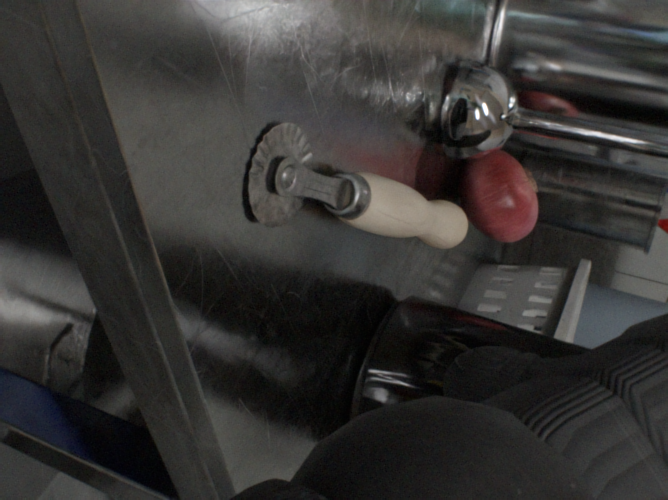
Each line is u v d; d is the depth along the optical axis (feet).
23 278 2.735
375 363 1.371
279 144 0.870
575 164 2.450
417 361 1.353
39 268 2.727
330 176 1.001
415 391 1.337
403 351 1.368
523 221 1.672
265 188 0.868
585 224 2.509
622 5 1.603
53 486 4.132
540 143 1.862
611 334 2.540
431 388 1.330
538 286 2.378
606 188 2.412
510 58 1.715
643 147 1.411
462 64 1.493
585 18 1.629
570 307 2.040
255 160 0.839
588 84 1.662
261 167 0.849
